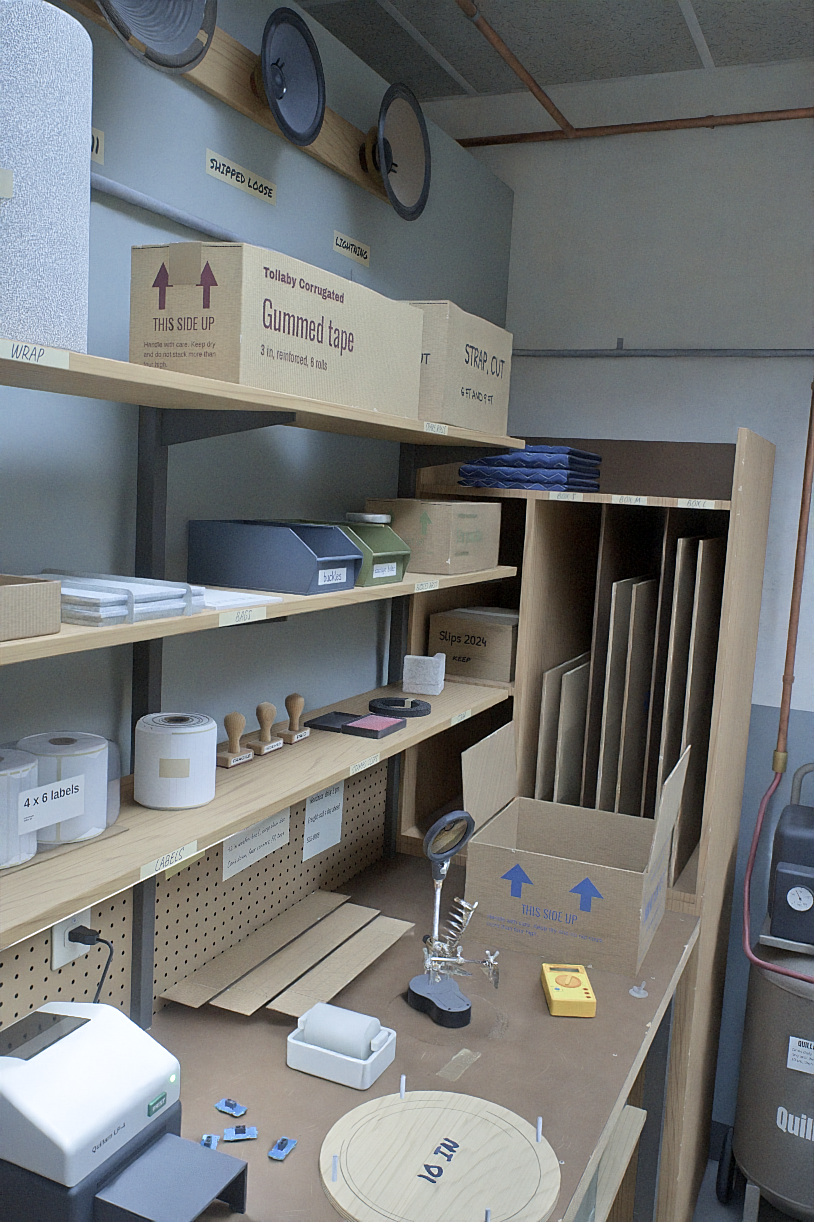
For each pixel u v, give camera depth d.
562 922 1.829
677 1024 2.140
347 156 1.902
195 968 1.671
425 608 2.367
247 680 1.805
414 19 2.340
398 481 2.208
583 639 2.649
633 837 2.086
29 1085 1.107
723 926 2.499
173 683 1.613
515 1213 1.173
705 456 2.570
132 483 1.479
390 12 2.308
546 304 2.746
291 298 1.305
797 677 2.566
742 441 1.991
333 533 1.543
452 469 2.431
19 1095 1.091
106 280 1.390
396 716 1.882
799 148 2.464
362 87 1.965
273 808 1.353
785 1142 2.259
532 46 2.441
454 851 1.640
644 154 2.611
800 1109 2.234
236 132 1.620
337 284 1.398
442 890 2.129
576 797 2.396
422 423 1.661
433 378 1.730
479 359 1.870
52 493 1.339
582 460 2.304
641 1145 2.089
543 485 2.215
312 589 1.425
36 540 1.321
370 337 1.493
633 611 2.148
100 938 1.366
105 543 1.439
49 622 0.966
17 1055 1.147
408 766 2.367
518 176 2.748
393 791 2.276
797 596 2.501
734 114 2.473
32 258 0.932
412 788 2.402
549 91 2.695
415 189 1.997
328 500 2.004
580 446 2.696
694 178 2.567
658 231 2.613
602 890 1.796
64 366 0.937
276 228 1.748
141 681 1.466
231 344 1.227
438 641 2.346
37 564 1.327
